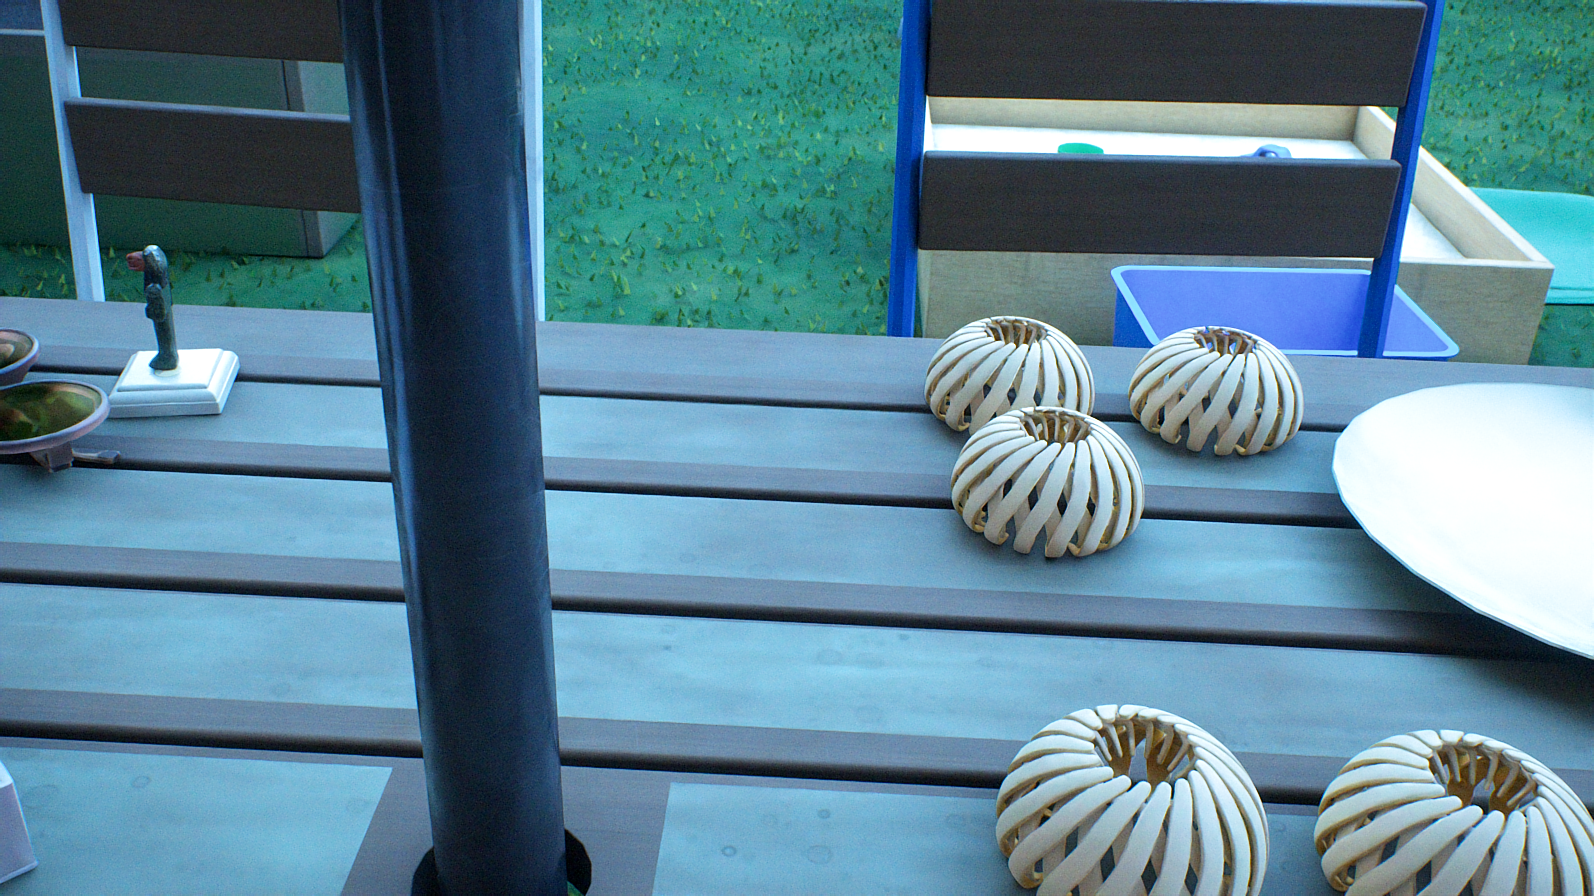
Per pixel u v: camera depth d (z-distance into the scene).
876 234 2.985
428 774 0.402
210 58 2.607
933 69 1.142
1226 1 1.123
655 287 2.710
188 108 1.207
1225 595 0.572
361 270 2.741
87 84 2.640
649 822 0.454
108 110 1.214
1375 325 1.228
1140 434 0.688
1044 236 1.188
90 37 1.207
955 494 0.607
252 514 0.604
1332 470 0.621
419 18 0.297
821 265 2.829
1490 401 0.692
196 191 1.238
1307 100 1.161
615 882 0.432
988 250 1.193
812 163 3.377
